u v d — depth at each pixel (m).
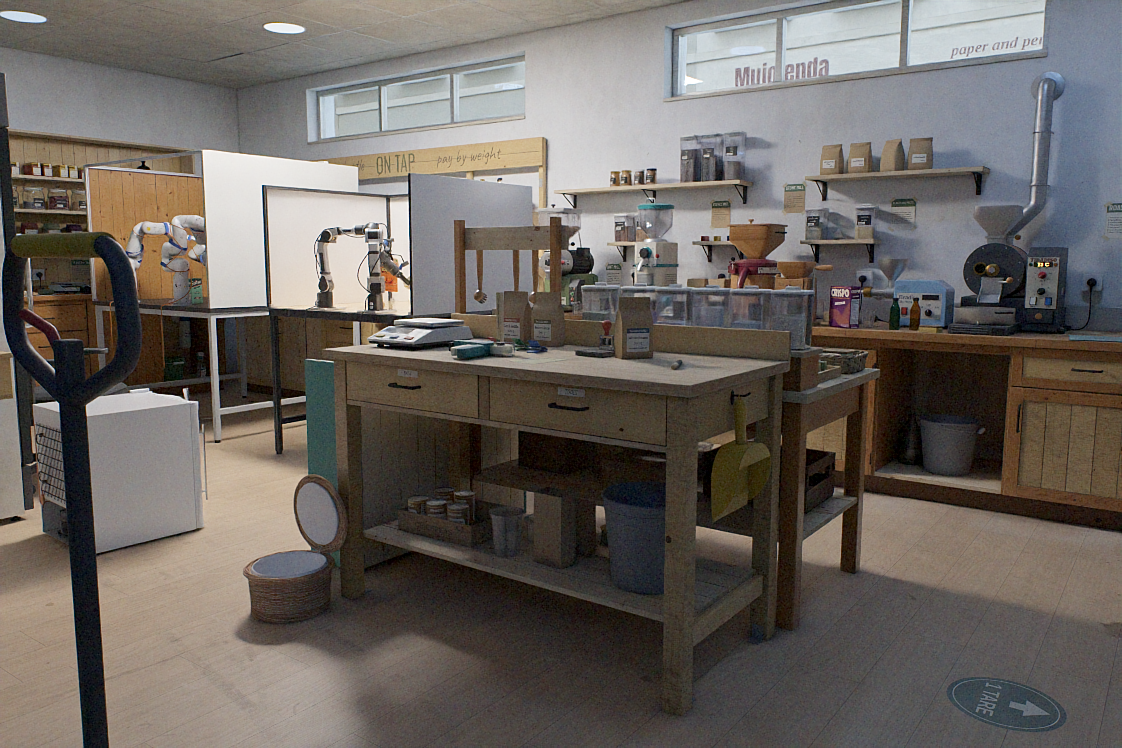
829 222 5.018
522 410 2.458
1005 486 3.983
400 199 5.755
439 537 2.940
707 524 2.911
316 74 7.543
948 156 4.607
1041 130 4.243
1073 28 4.217
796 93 5.057
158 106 7.640
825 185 5.004
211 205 5.361
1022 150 4.399
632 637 2.710
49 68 6.901
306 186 5.921
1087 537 3.705
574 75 5.959
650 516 2.410
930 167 4.556
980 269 4.463
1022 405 3.908
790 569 2.739
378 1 5.430
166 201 6.685
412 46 6.568
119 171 6.377
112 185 6.344
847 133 4.907
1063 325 4.302
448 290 4.584
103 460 3.425
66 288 6.848
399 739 2.130
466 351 2.598
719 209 5.416
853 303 4.339
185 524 3.709
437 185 4.460
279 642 2.666
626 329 2.623
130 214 6.467
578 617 2.860
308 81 7.615
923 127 4.666
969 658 2.574
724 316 2.848
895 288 4.434
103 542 3.451
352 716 2.236
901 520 3.939
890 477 4.309
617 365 2.484
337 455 2.966
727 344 2.714
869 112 4.824
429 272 4.461
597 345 3.007
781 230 4.929
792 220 5.147
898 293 4.427
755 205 5.275
